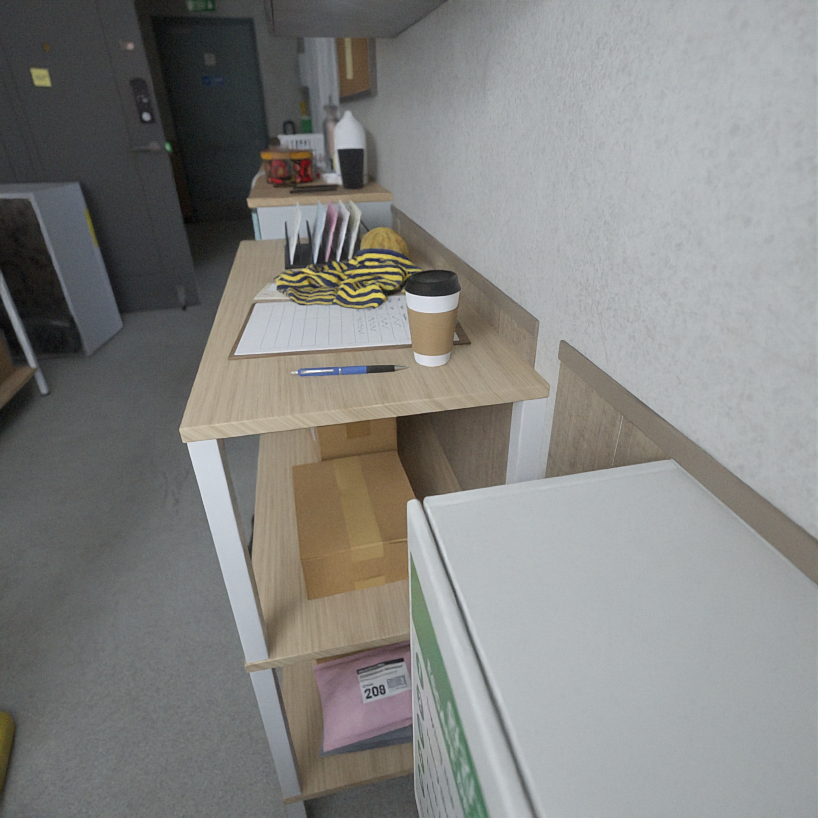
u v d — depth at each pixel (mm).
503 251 683
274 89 6033
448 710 292
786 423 300
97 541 1625
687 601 280
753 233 307
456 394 575
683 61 344
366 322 767
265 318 789
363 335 722
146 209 3281
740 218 314
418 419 1271
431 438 1196
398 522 820
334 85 2379
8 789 1025
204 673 1233
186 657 1271
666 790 202
